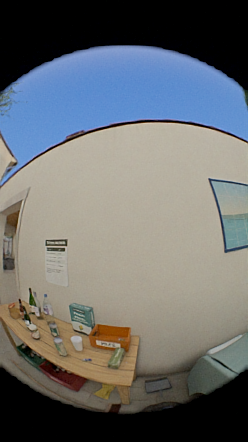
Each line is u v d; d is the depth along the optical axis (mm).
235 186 702
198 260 681
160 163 890
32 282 885
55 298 805
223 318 505
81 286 790
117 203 876
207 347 442
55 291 819
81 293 778
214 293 595
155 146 946
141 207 835
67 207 963
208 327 522
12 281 1621
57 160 1192
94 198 925
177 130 966
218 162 792
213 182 755
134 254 774
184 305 628
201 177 796
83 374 194
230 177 738
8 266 1695
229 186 717
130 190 880
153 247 761
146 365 509
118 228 833
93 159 1042
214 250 668
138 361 541
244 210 646
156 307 665
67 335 538
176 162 867
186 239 729
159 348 558
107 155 1019
